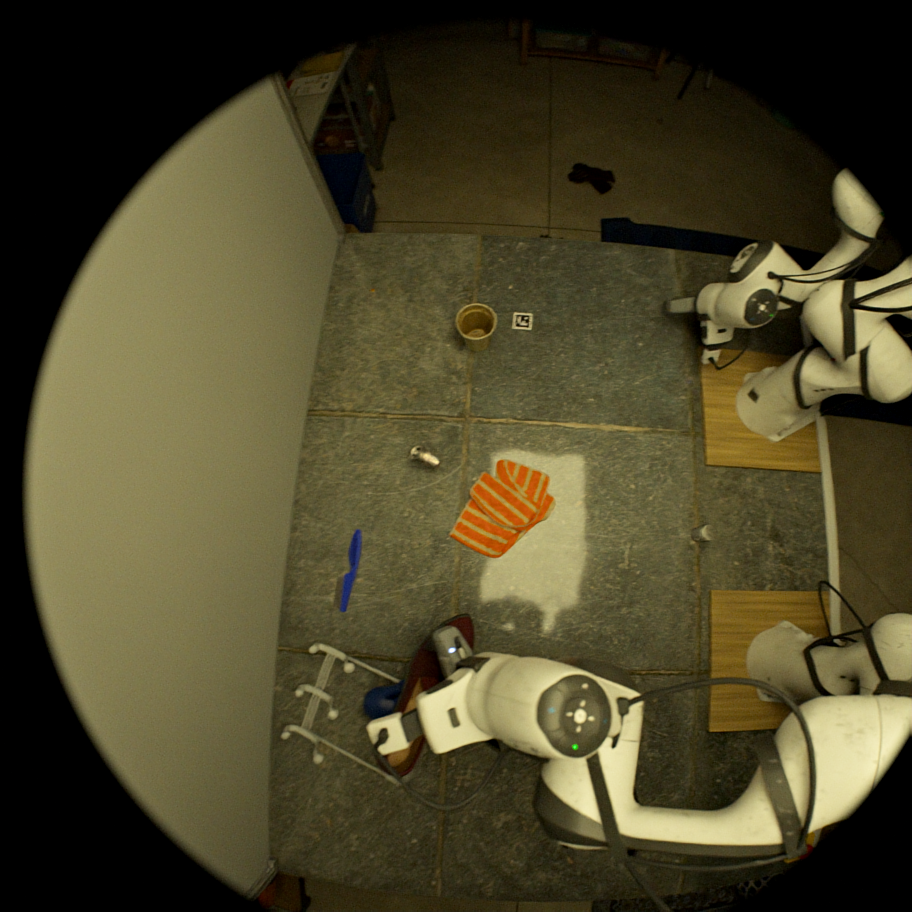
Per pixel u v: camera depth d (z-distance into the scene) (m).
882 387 0.636
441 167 2.030
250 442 0.764
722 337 0.889
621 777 0.375
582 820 0.354
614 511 0.951
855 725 0.276
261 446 0.803
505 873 0.804
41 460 0.347
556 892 0.795
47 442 0.354
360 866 0.802
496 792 0.838
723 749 0.854
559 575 0.924
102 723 0.415
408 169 2.027
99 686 0.421
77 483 0.402
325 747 0.852
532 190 2.001
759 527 0.946
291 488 0.938
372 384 1.006
